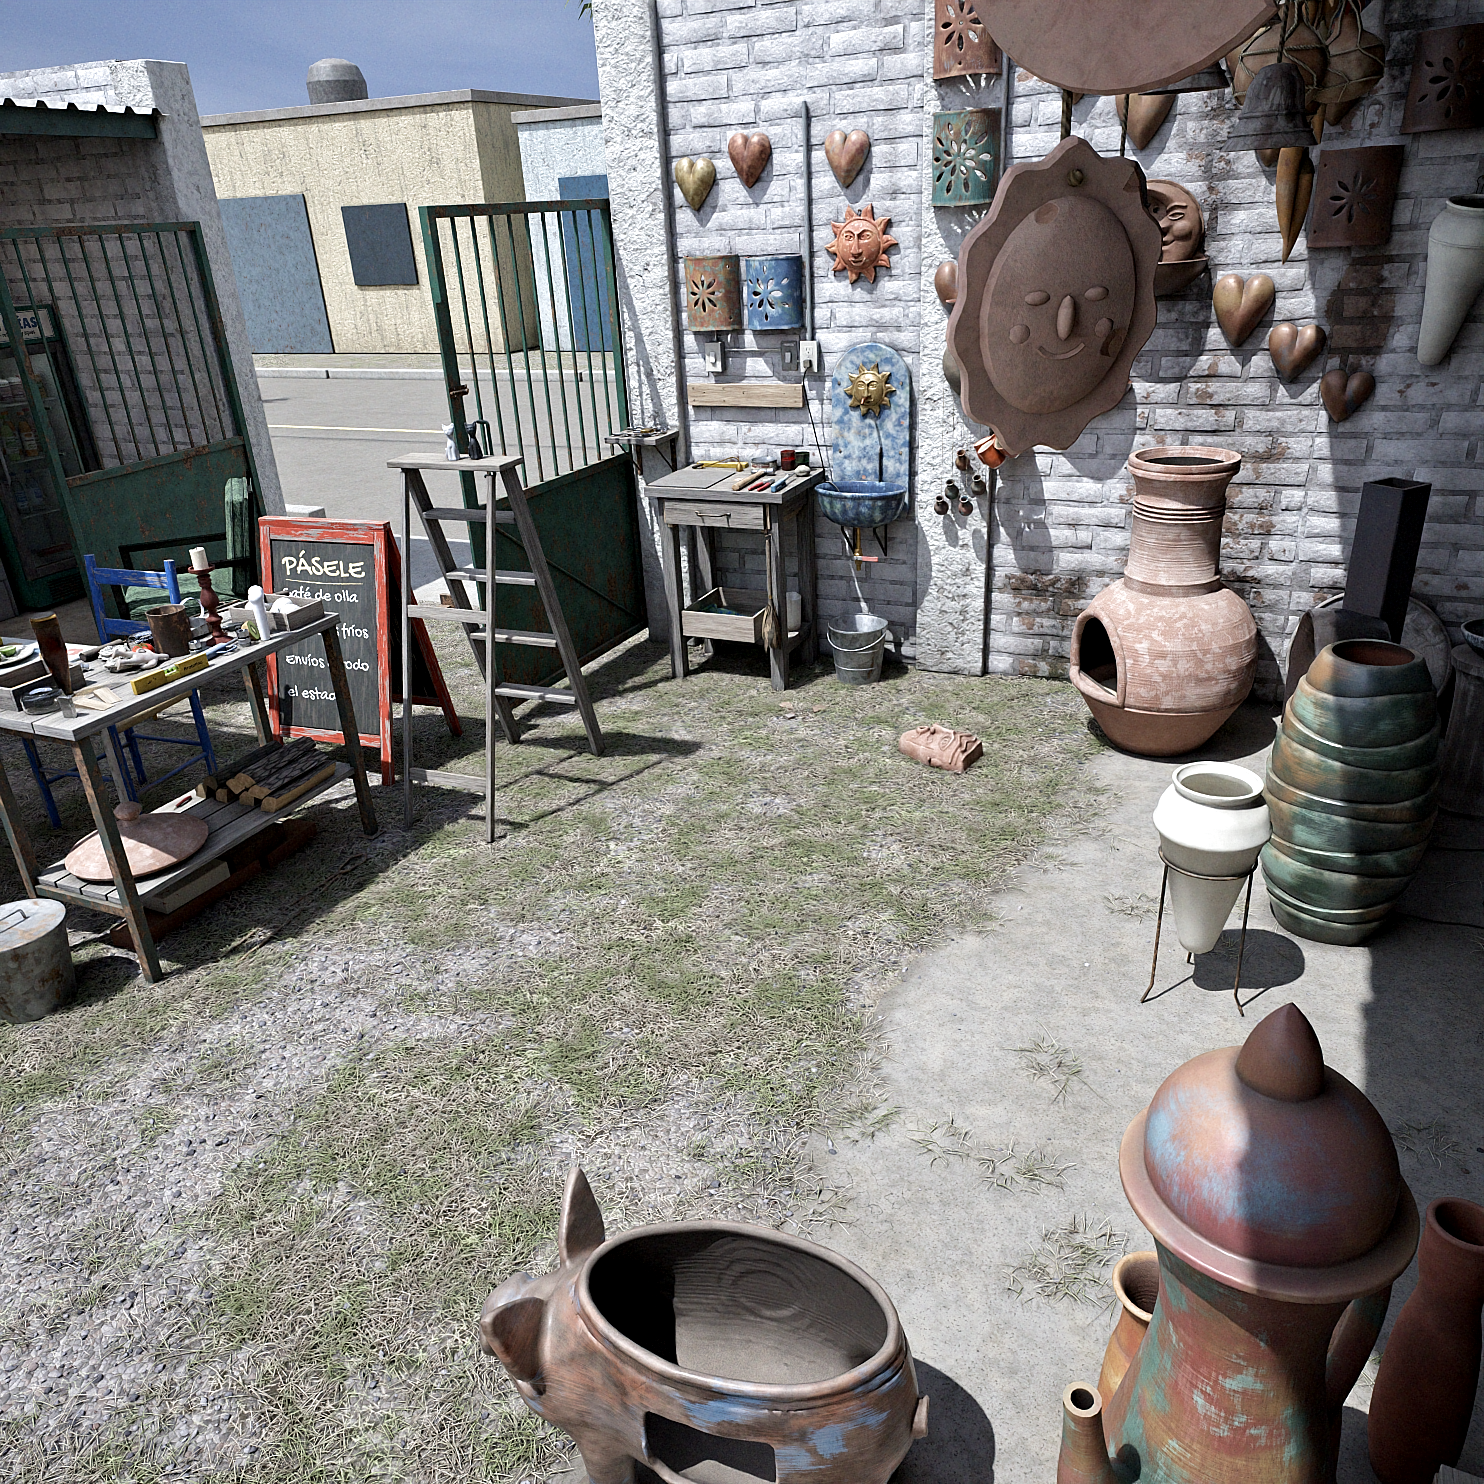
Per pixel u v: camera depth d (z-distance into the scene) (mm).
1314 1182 1001
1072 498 4619
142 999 3240
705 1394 1640
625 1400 1717
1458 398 3969
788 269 4659
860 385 4724
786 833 3887
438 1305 2274
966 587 4903
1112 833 3771
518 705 4854
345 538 4232
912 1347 2137
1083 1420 1118
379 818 4127
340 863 3867
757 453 5100
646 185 4782
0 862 4002
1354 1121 1034
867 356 4696
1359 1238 1010
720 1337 1974
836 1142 2605
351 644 4312
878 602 5147
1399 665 2871
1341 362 4068
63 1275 2399
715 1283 1955
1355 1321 1293
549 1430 2034
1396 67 3699
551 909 3540
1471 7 3573
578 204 4730
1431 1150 2502
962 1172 2507
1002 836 3794
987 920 3361
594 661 5463
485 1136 2679
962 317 532
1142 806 3923
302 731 4452
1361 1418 1981
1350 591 3873
